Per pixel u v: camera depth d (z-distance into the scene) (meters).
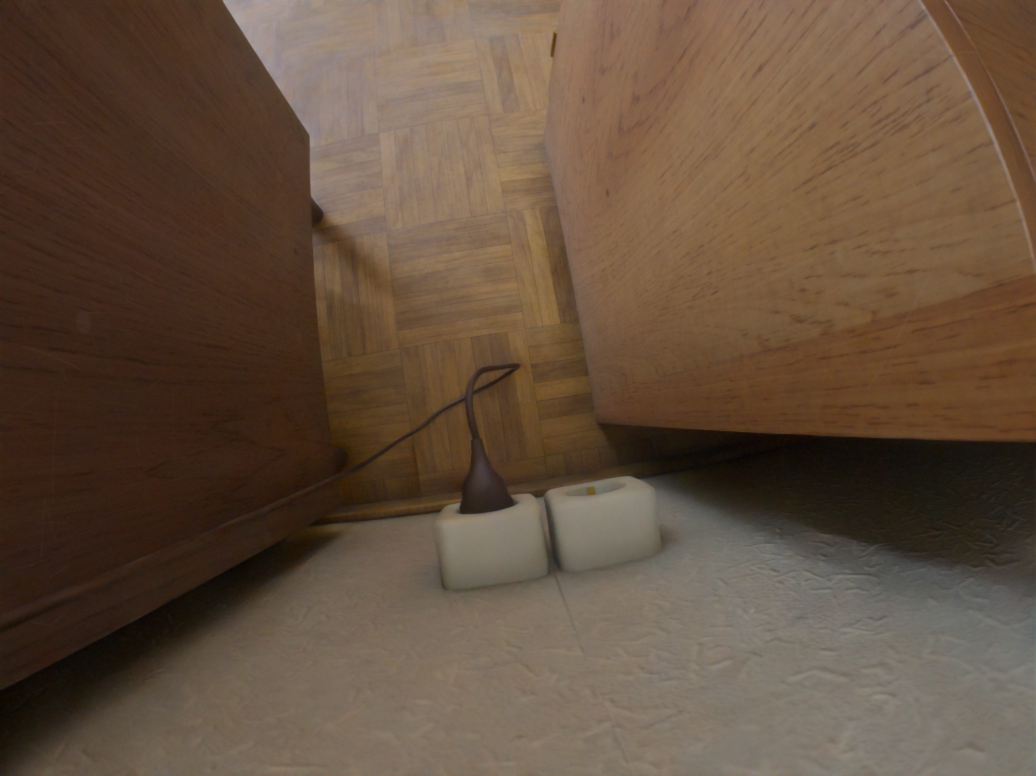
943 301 0.093
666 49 0.219
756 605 0.177
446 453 0.611
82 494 0.145
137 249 0.200
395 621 0.233
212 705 0.141
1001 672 0.068
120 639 0.194
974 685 0.071
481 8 0.662
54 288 0.140
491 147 0.641
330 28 0.659
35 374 0.128
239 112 0.321
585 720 0.127
